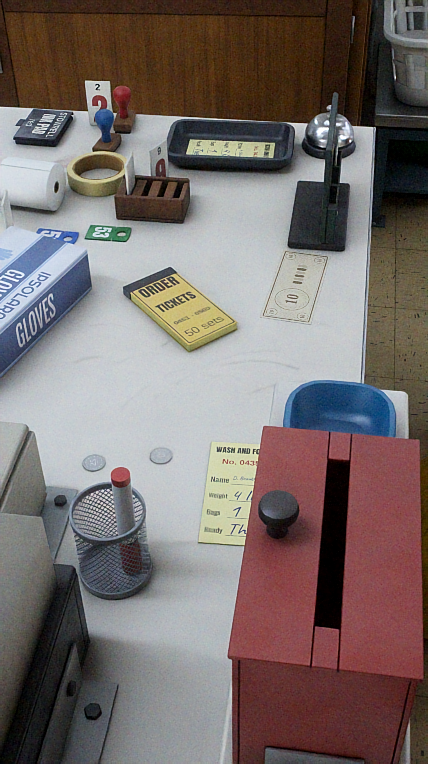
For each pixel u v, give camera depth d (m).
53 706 0.747
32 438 0.912
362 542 0.549
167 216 1.363
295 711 0.526
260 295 1.239
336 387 0.809
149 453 1.030
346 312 1.210
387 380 2.482
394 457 0.598
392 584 0.526
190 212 1.392
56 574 0.772
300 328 1.187
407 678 0.484
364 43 2.588
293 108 2.600
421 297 2.746
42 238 1.229
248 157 1.455
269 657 0.494
